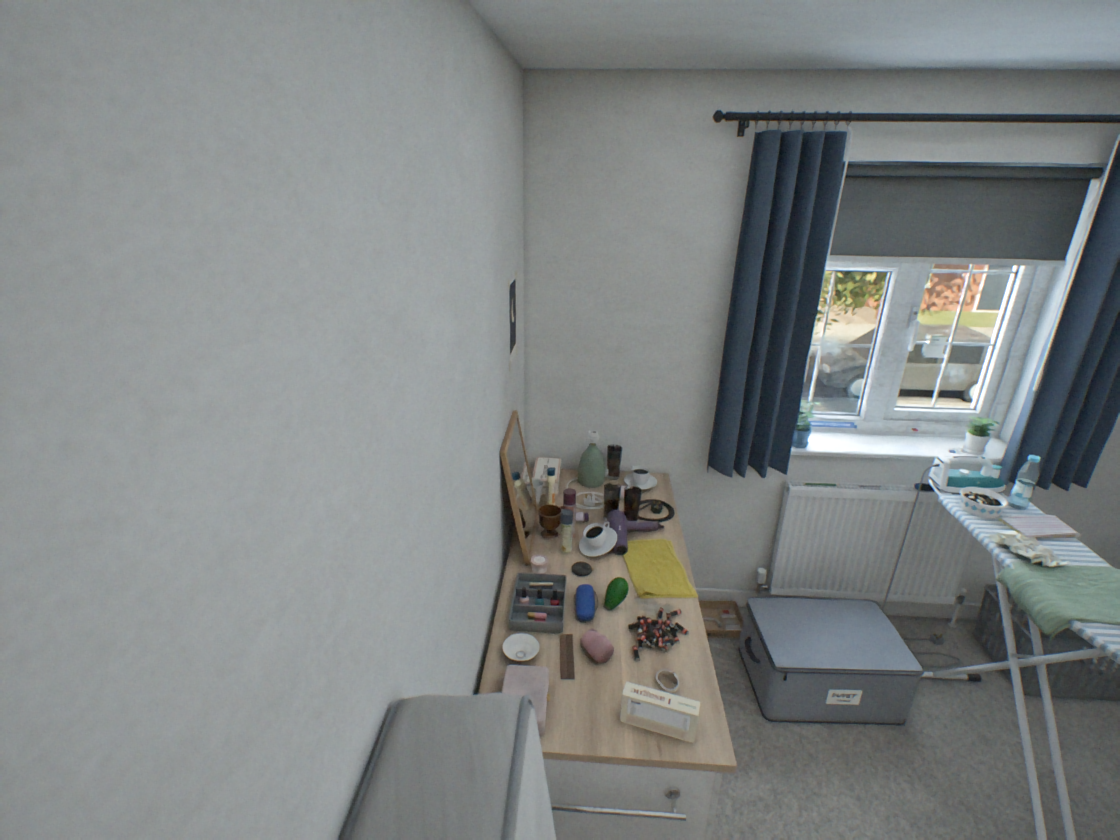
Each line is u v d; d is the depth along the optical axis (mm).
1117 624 1750
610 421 2790
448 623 1329
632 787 1531
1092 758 2343
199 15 428
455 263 1263
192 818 454
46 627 323
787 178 2217
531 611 1953
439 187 1108
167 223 403
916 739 2412
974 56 1900
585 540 2318
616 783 1529
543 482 2561
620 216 2442
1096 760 2335
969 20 1425
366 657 818
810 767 2296
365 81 737
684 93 2258
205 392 451
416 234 975
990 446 2801
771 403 2565
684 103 2270
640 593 2041
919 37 1623
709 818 1557
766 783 2235
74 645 342
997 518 2275
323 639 677
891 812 2140
